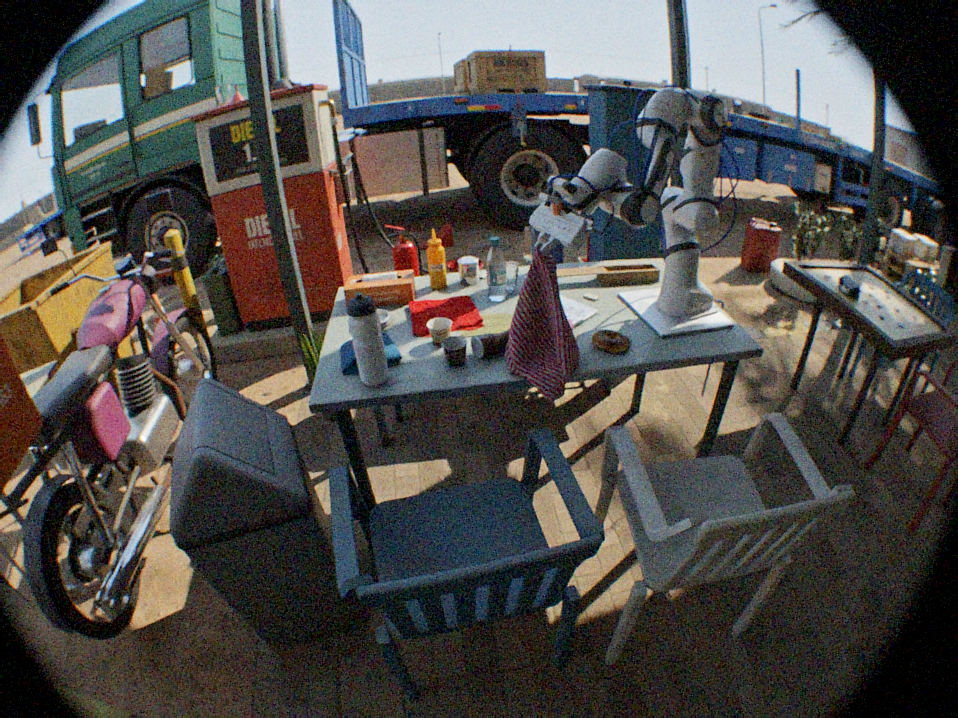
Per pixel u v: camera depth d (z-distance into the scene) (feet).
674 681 3.534
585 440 6.662
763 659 3.430
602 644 4.070
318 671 3.973
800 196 21.367
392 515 4.047
